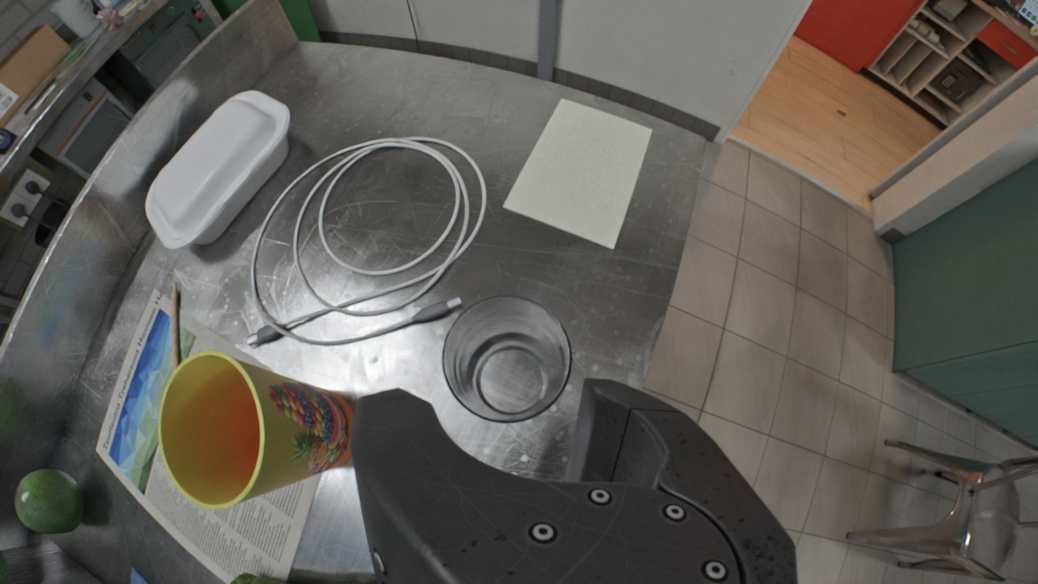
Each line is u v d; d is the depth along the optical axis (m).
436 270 0.293
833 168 1.425
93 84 0.606
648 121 0.346
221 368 0.169
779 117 1.525
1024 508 0.766
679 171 0.325
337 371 0.271
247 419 0.207
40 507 0.155
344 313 0.286
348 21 1.559
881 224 1.251
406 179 0.326
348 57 0.397
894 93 1.693
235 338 0.280
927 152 0.973
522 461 0.248
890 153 1.490
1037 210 0.529
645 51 1.203
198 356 0.147
